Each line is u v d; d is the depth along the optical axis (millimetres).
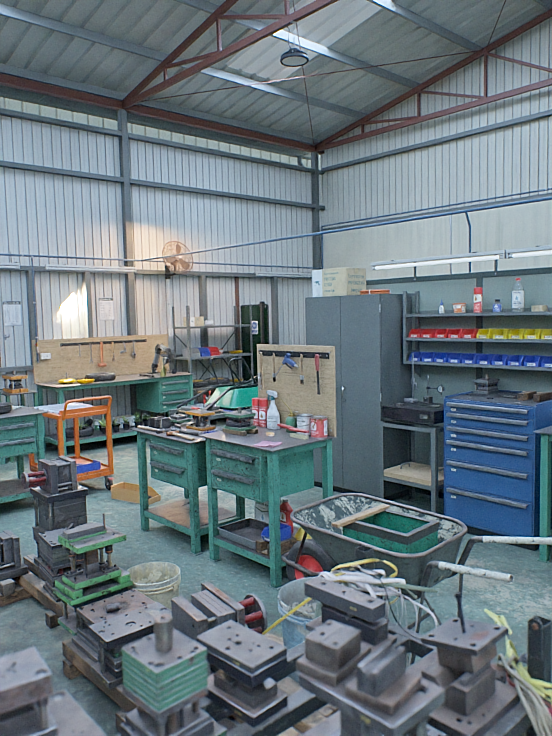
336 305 5627
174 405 8672
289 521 4252
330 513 3491
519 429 4288
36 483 3757
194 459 4349
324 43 8215
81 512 3852
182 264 9076
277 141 10587
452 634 1727
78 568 3147
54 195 8195
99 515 5323
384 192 10451
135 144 8928
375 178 10564
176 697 1507
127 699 2533
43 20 6846
